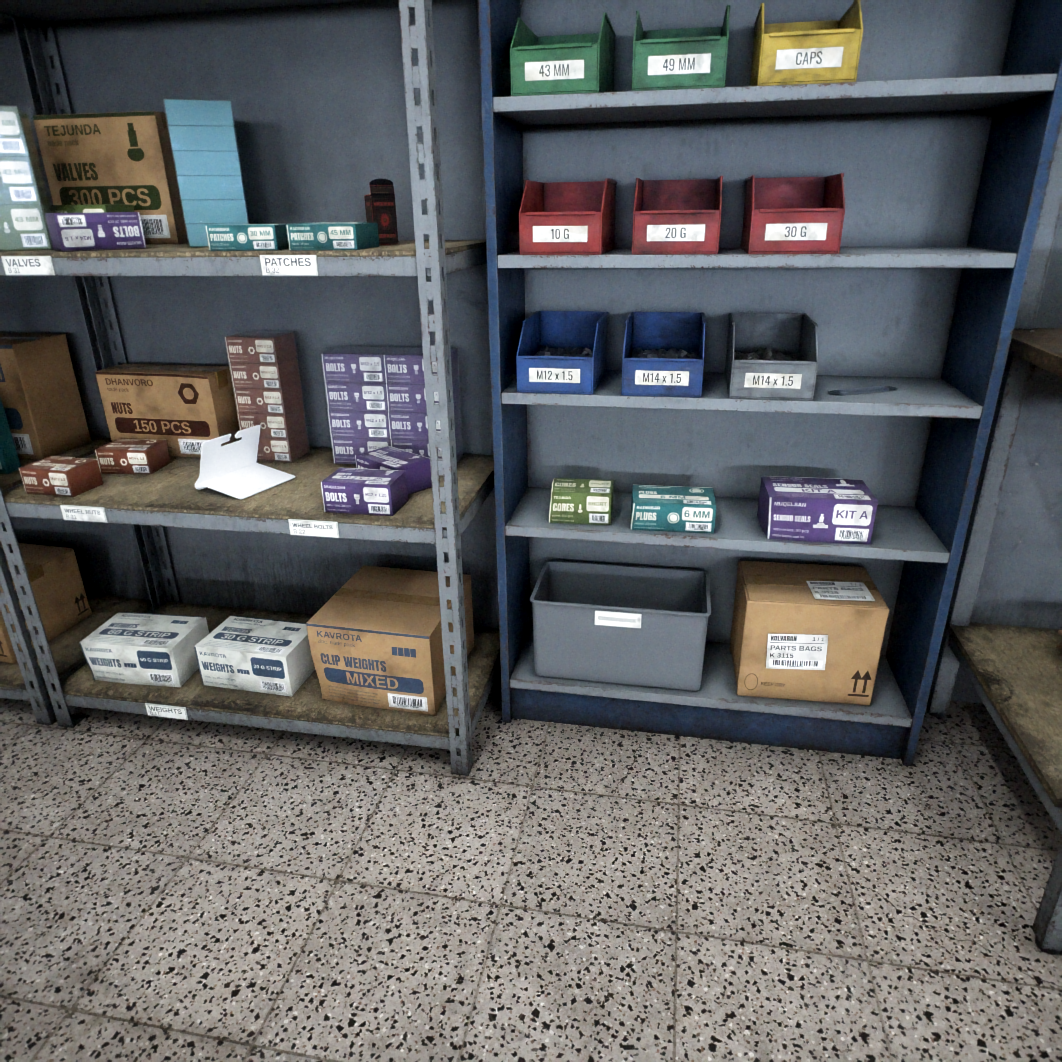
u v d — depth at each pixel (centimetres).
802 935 125.9
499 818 151.0
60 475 155.7
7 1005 116.6
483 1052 109.1
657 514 154.3
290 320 178.6
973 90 115.7
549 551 187.2
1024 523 165.3
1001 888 134.0
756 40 130.4
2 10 151.3
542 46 124.3
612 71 142.4
